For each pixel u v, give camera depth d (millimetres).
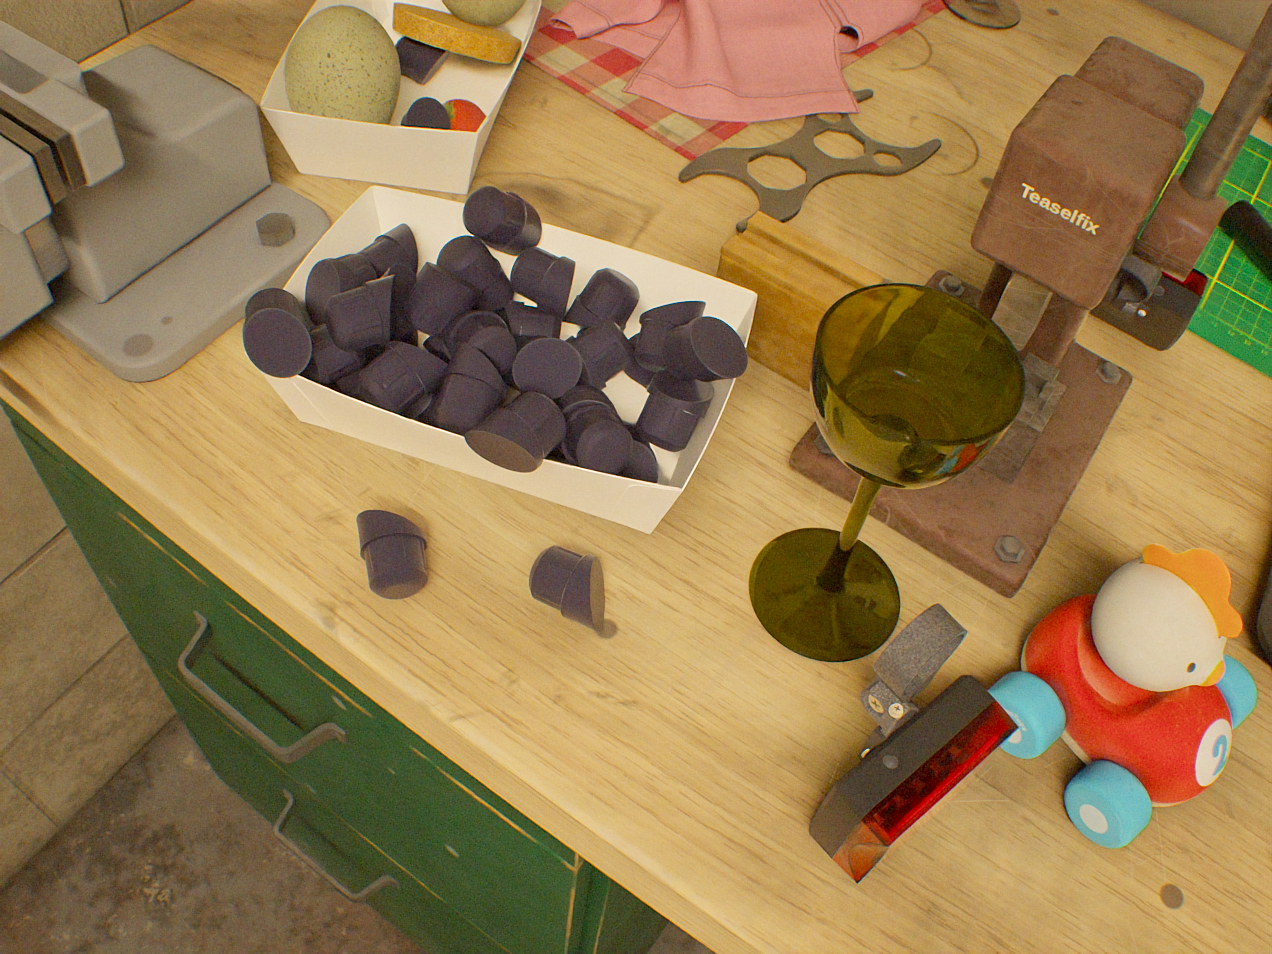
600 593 418
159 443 451
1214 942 367
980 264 563
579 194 565
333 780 779
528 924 710
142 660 1199
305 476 448
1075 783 378
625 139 595
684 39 639
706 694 408
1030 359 446
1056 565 456
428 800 642
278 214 506
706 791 387
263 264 497
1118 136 350
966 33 700
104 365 467
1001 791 395
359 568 426
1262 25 314
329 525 436
